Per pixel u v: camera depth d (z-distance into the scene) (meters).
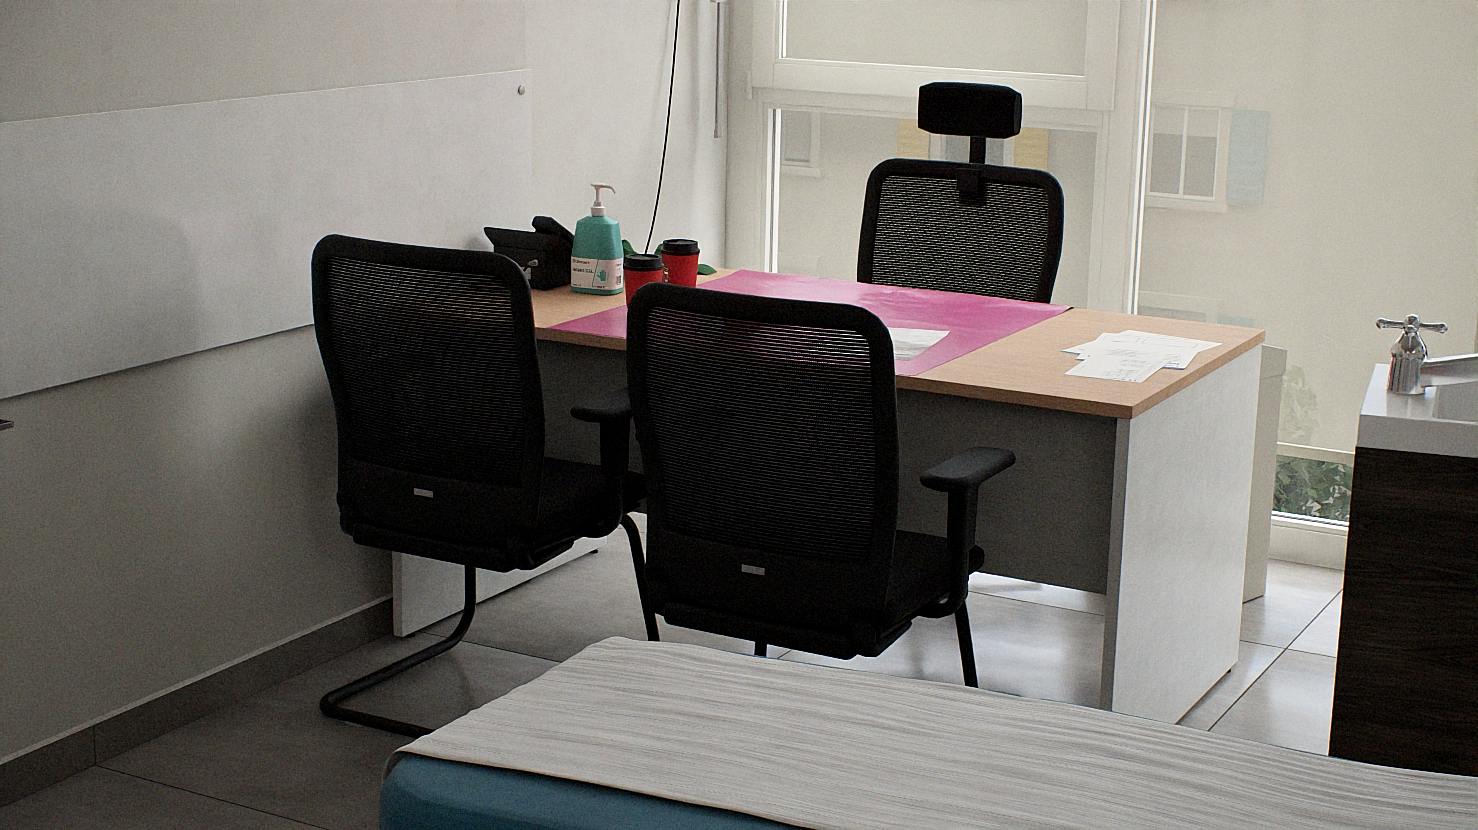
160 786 3.994
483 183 4.910
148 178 3.989
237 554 4.372
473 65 4.857
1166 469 4.095
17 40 3.706
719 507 3.772
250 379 4.338
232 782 4.018
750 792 2.454
